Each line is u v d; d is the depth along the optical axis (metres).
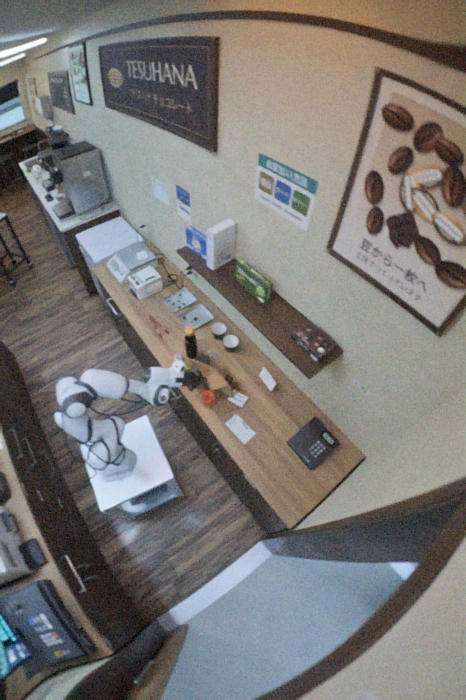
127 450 1.527
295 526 1.388
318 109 0.800
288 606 1.719
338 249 1.023
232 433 1.583
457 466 0.430
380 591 1.729
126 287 2.202
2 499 1.262
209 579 1.832
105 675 0.633
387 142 0.686
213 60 0.950
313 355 1.237
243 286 1.491
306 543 1.049
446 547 0.248
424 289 0.825
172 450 2.358
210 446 1.912
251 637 1.598
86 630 0.976
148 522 2.044
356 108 0.706
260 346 1.888
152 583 1.804
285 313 1.392
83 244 2.516
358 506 0.781
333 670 0.176
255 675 1.407
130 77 1.449
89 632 0.972
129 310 2.072
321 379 1.523
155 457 1.656
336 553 0.833
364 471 1.211
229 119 1.112
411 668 0.120
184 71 1.113
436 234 0.714
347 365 1.307
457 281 0.725
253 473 1.464
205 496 2.161
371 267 0.947
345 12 0.478
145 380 1.355
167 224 2.105
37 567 1.113
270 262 1.396
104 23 1.270
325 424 1.612
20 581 1.067
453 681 0.101
